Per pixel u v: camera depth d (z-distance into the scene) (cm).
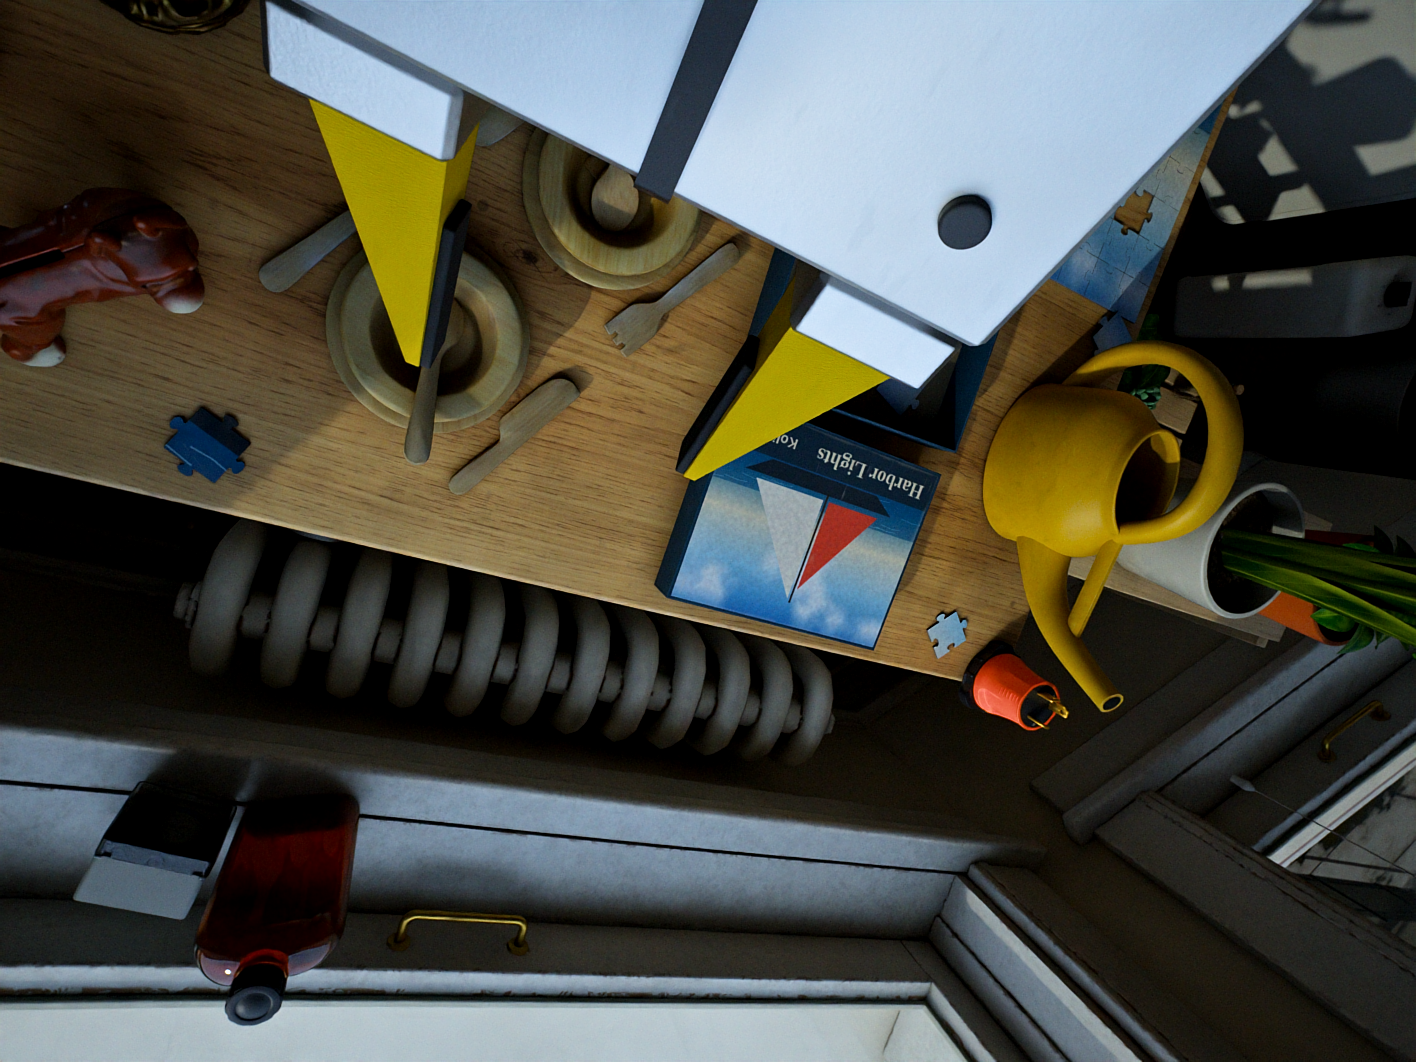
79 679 76.3
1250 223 172.6
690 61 7.8
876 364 11.9
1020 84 7.7
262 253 49.4
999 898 92.5
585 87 8.4
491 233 53.7
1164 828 100.4
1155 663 128.1
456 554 58.2
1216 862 93.9
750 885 86.7
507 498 58.5
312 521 54.2
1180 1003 80.8
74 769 60.8
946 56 7.6
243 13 46.2
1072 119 7.9
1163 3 7.0
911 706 144.7
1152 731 114.5
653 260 54.4
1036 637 146.4
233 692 83.4
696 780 100.1
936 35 7.5
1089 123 7.9
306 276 50.5
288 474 53.0
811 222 9.2
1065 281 70.6
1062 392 68.3
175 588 102.1
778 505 62.3
